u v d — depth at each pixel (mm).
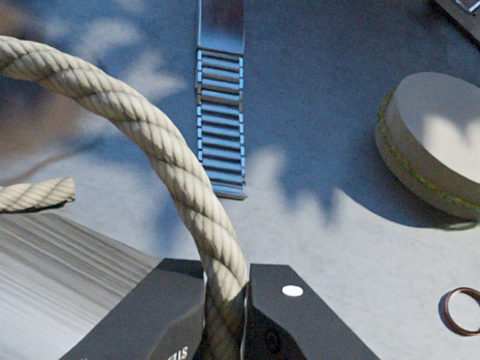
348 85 494
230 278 260
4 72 281
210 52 476
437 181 463
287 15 504
